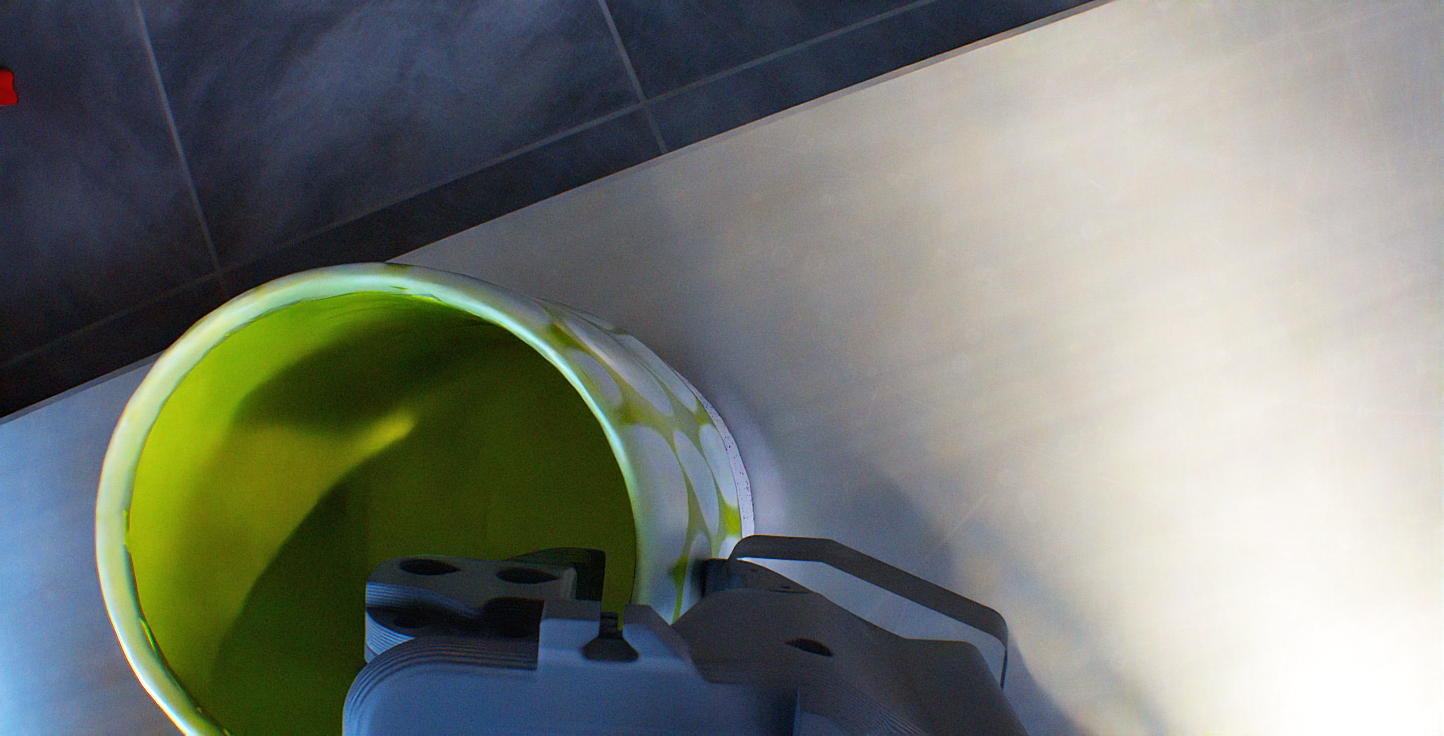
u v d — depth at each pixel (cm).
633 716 14.4
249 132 120.0
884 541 31.1
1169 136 31.0
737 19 115.2
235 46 120.9
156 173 120.9
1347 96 30.5
